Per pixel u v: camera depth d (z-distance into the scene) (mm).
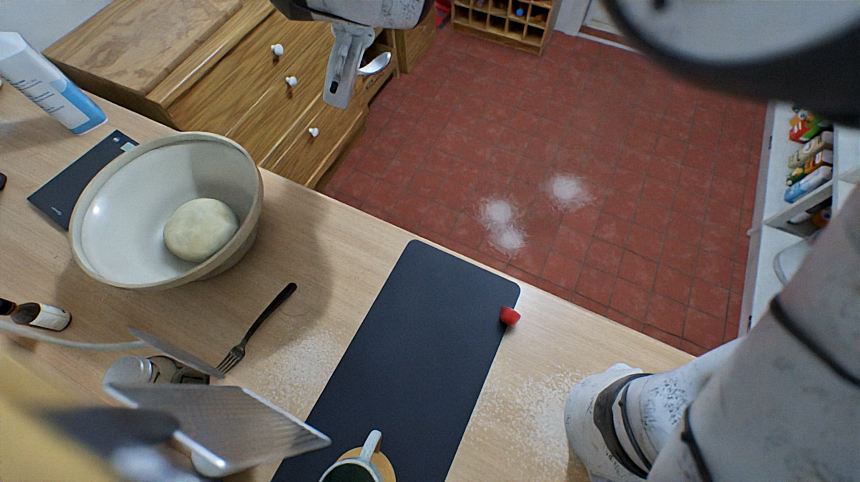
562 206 1782
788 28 76
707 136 1961
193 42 957
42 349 618
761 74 86
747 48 84
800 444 182
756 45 82
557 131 1991
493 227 1736
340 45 504
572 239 1703
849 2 67
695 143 1942
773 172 1733
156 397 226
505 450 544
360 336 615
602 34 2340
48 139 822
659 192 1810
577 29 2303
